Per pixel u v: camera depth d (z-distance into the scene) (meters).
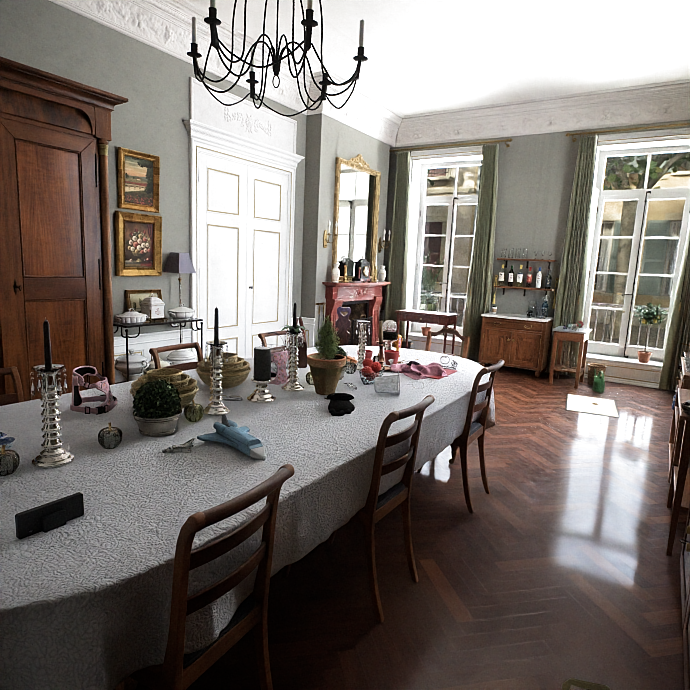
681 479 2.562
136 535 1.262
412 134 7.946
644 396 6.098
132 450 1.810
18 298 3.375
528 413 5.149
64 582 1.071
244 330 6.148
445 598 2.215
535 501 3.187
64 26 3.991
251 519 1.309
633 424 4.931
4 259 3.275
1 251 3.254
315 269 6.825
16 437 1.885
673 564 2.556
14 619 0.997
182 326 5.241
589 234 6.698
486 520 2.919
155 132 4.786
